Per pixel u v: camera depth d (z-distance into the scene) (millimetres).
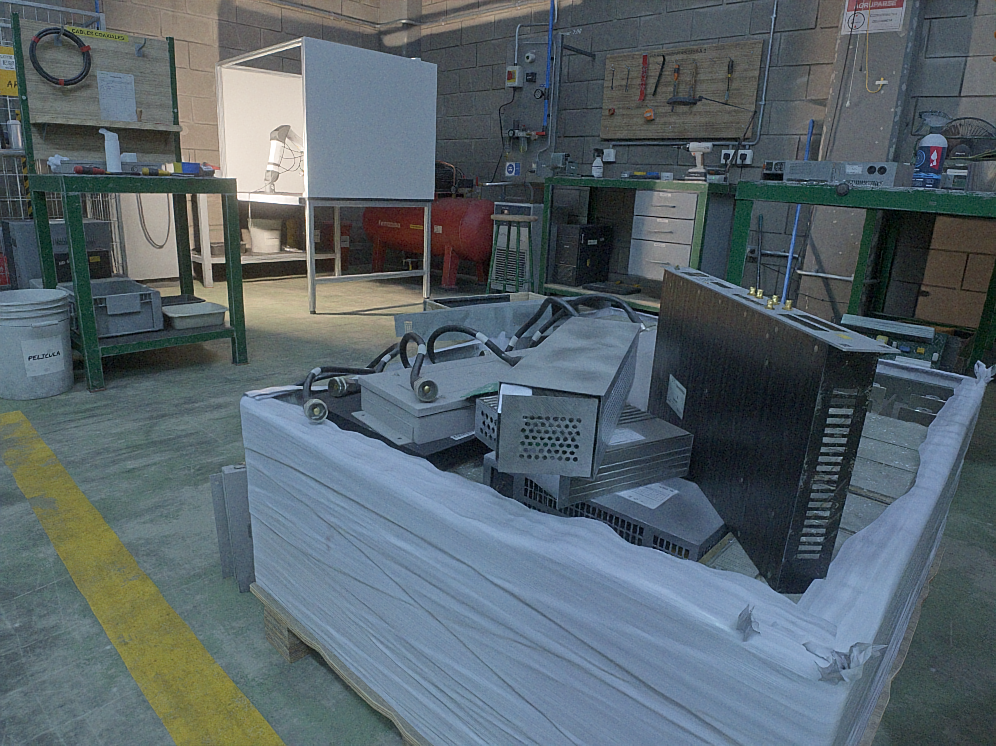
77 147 2534
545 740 619
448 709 736
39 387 2185
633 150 4430
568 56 4646
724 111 3904
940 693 1022
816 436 475
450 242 4821
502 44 5048
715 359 673
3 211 3983
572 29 4575
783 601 480
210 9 4630
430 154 4156
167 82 2730
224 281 4899
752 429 575
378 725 931
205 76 4728
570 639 568
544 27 4740
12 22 2260
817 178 2007
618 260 4692
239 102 4350
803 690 418
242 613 1160
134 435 1930
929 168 1602
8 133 3187
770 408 541
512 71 4408
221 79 4195
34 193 2440
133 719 908
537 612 592
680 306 797
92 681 972
